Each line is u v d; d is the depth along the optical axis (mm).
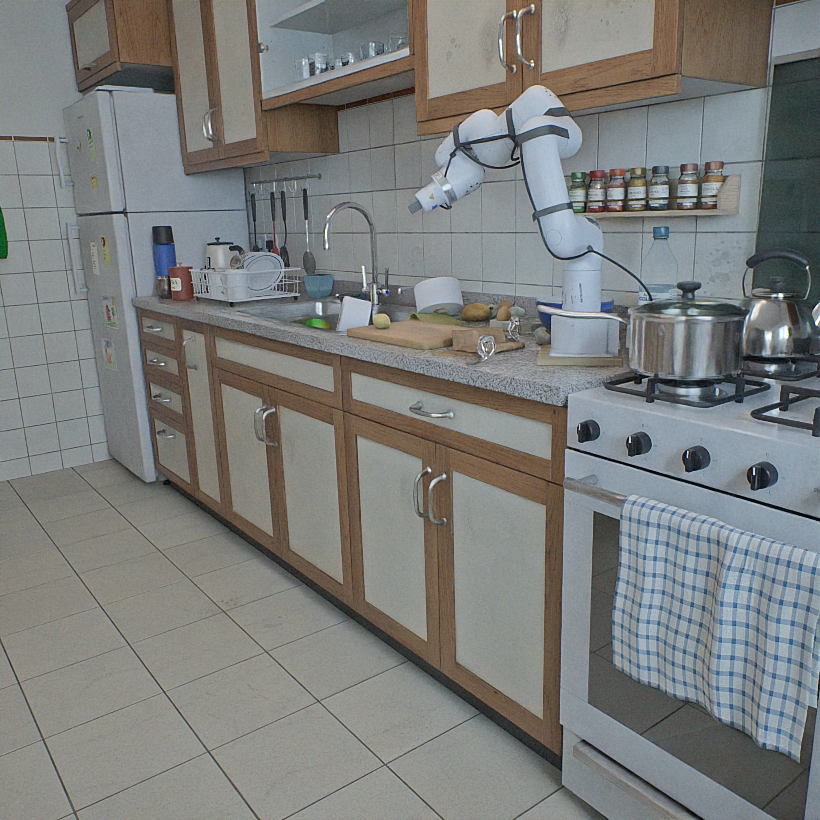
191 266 3144
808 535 1056
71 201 3709
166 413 3274
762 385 1341
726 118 1684
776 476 1078
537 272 2216
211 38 2916
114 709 1960
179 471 3290
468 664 1812
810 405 1246
